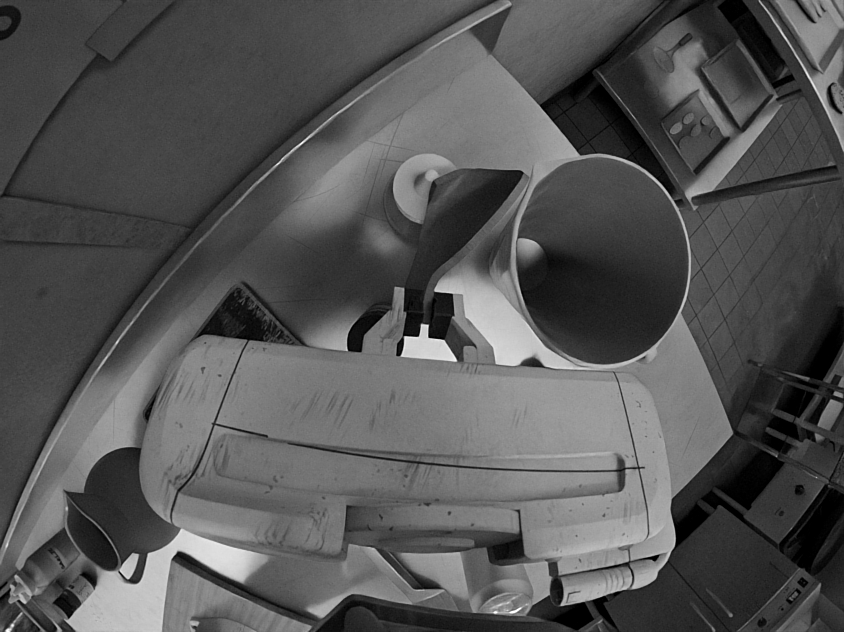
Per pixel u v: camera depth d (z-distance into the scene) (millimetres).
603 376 141
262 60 177
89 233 171
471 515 87
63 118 99
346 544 116
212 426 104
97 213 165
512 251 205
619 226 265
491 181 182
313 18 172
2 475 234
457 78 372
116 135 136
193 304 389
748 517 1158
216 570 434
